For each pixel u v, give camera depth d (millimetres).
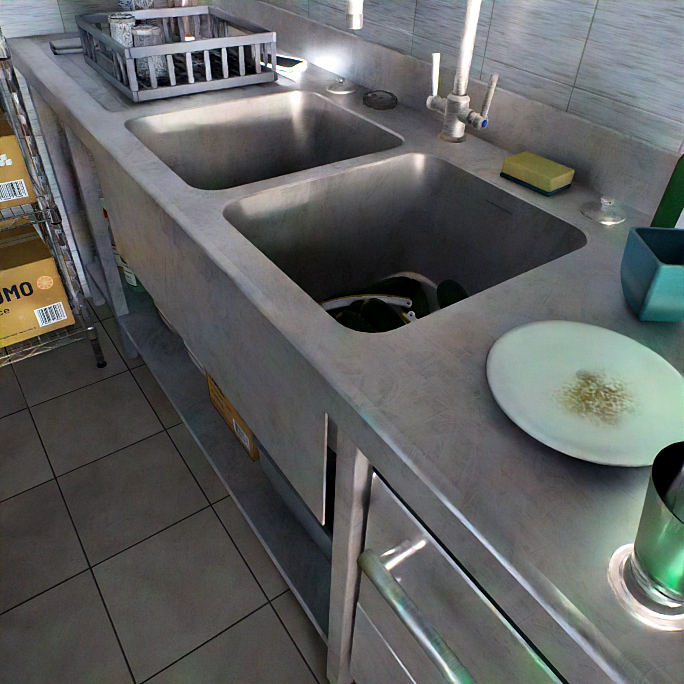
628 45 842
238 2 1674
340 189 987
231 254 752
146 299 1832
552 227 890
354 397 557
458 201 1036
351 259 1089
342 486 712
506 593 443
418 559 642
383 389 569
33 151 1385
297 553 1181
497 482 488
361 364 596
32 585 1289
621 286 730
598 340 618
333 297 1027
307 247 1010
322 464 695
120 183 1007
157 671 1164
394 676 848
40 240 1666
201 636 1219
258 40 1286
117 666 1168
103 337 1956
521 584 422
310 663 1187
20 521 1410
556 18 918
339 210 1010
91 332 1746
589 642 388
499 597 453
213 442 1396
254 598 1286
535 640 432
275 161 1366
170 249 919
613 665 377
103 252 1617
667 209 766
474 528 452
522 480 491
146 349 1648
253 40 1279
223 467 1340
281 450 809
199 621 1243
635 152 870
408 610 582
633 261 659
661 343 643
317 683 1159
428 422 538
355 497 699
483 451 514
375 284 1034
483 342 632
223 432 1421
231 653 1195
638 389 567
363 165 993
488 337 639
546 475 496
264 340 687
